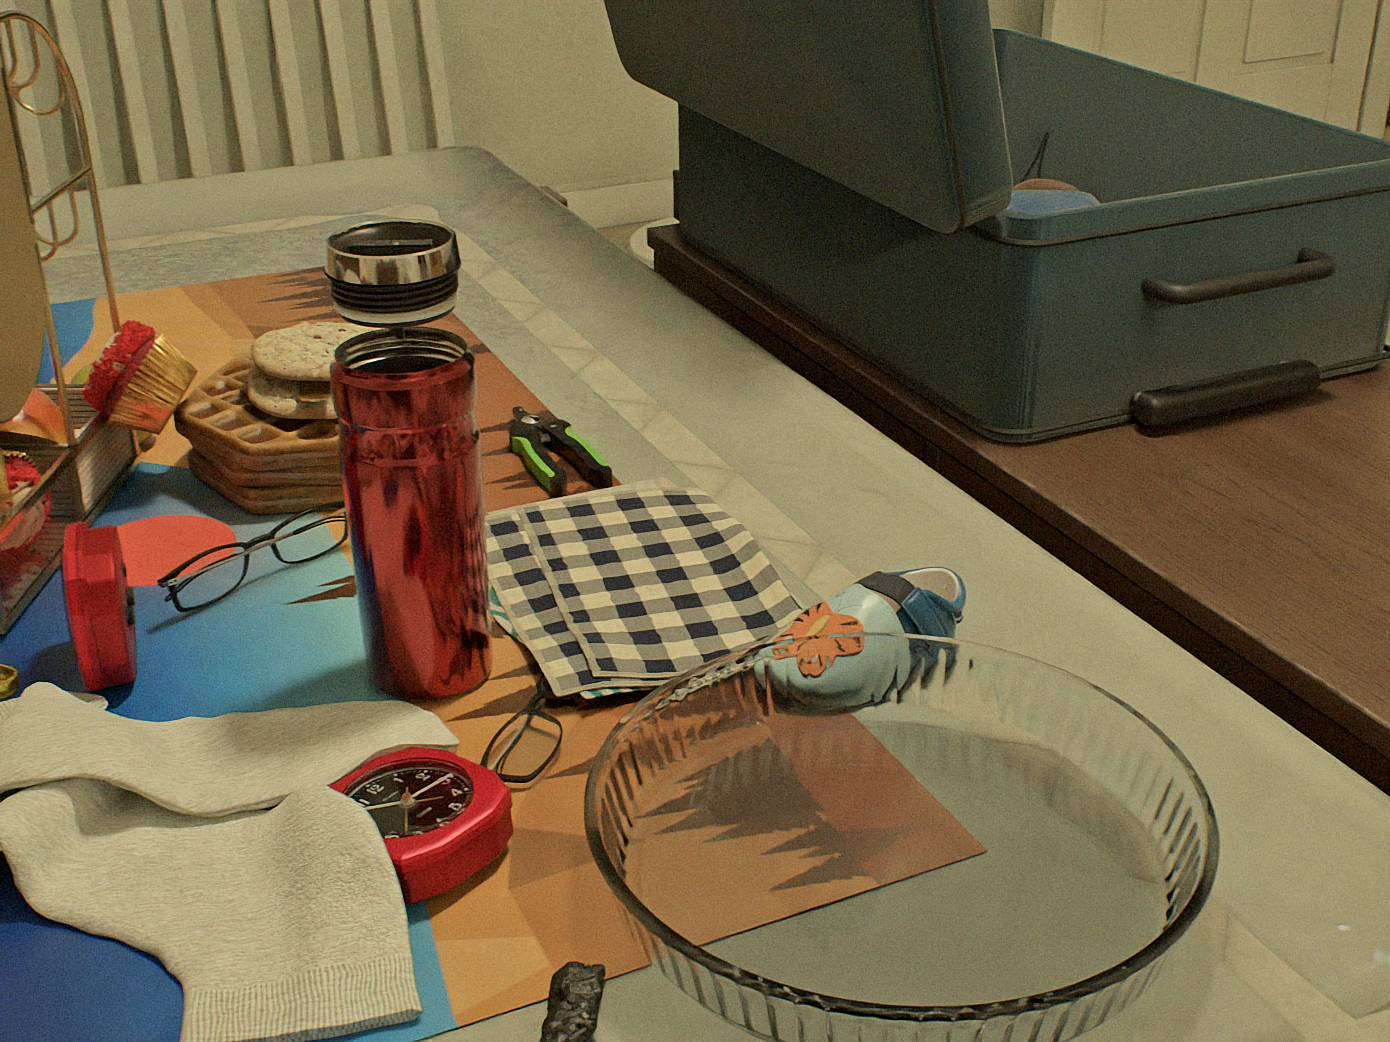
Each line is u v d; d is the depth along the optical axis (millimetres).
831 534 1074
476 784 777
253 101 3045
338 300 808
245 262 1579
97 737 802
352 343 854
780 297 1622
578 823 801
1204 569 1149
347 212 1723
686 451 1190
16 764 772
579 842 788
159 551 1052
